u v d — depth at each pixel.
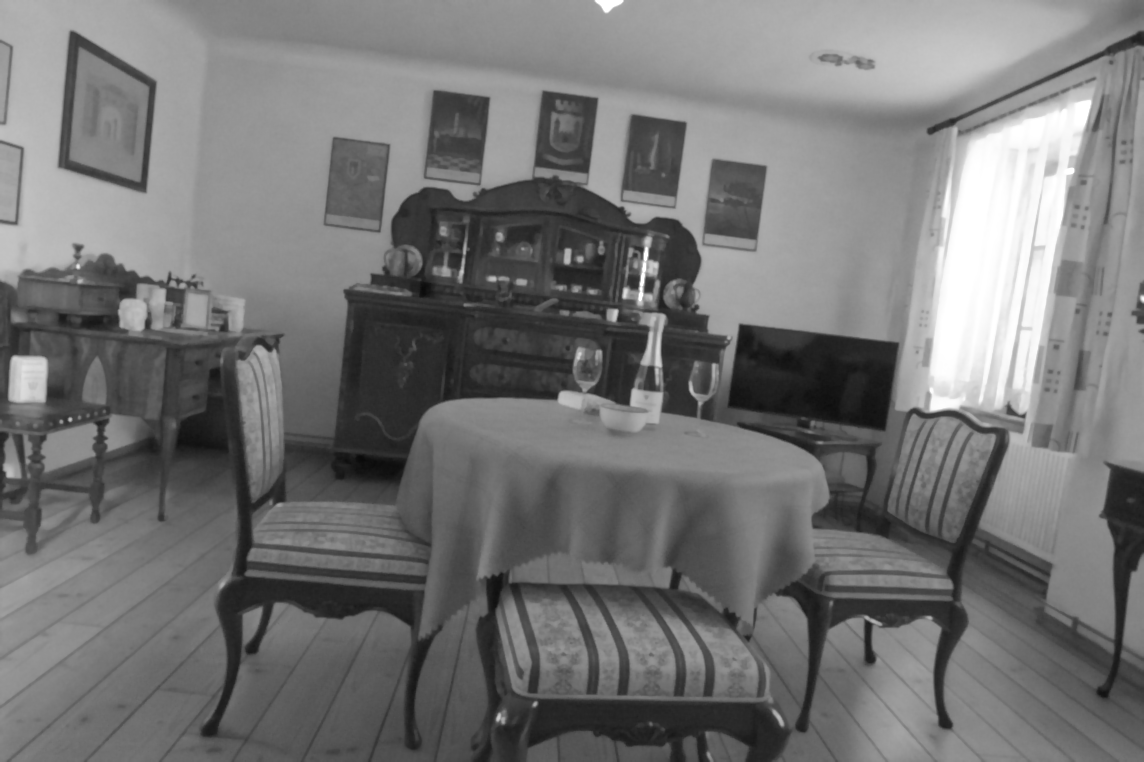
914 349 4.170
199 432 4.480
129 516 3.104
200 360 3.223
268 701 1.871
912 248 4.646
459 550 1.643
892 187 4.765
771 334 4.412
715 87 4.306
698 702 1.375
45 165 3.170
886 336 4.832
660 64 4.040
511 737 1.279
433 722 1.874
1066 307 2.957
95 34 3.397
